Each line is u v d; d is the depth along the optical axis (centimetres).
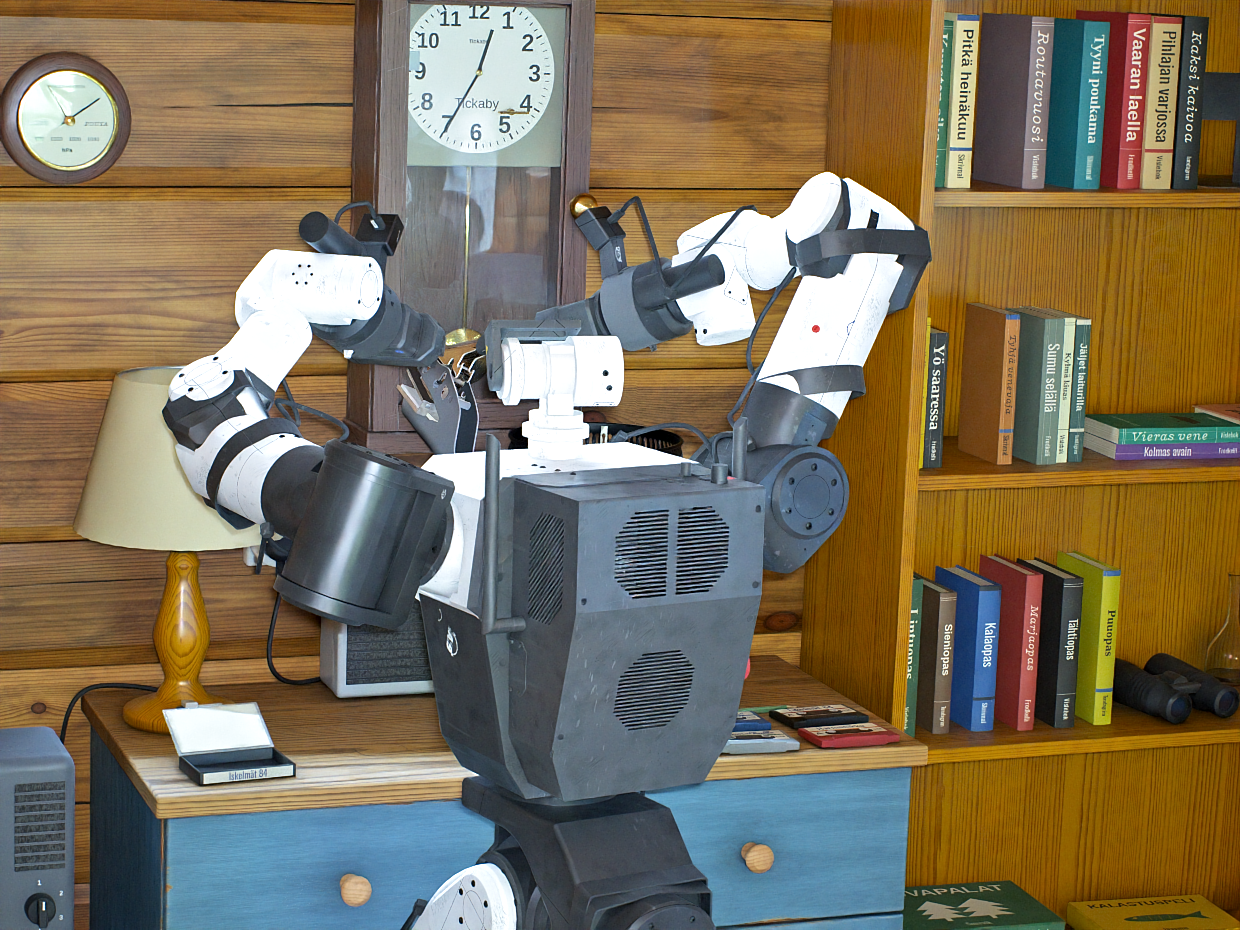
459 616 270.5
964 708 379.4
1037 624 377.2
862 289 287.5
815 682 374.8
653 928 265.0
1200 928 398.2
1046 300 393.0
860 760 344.2
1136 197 364.7
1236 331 404.1
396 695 360.8
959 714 380.8
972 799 402.8
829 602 381.1
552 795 273.3
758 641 389.0
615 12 367.1
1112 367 398.4
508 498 265.8
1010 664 380.5
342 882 325.3
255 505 271.5
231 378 283.1
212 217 352.9
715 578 265.1
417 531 266.7
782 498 279.7
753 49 373.2
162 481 330.3
